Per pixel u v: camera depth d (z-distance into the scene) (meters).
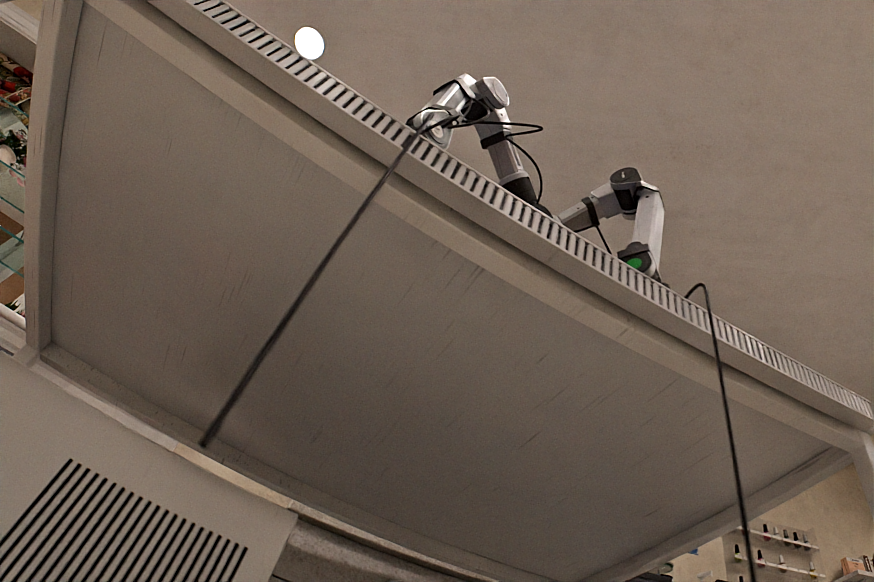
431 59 2.292
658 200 1.017
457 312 0.668
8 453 0.361
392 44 2.263
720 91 2.325
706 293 0.649
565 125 2.416
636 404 0.742
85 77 0.533
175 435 0.828
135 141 0.571
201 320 0.711
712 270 2.762
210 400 0.809
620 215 2.620
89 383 0.778
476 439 0.800
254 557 0.441
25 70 1.823
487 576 1.013
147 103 0.547
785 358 0.725
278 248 0.635
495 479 0.857
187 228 0.630
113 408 1.152
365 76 2.332
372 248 0.627
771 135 2.411
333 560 0.929
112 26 0.504
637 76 2.306
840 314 2.902
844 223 2.619
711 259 2.730
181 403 0.824
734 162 2.477
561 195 2.578
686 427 0.767
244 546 0.443
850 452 0.757
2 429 0.369
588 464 0.821
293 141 0.530
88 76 0.533
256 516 0.472
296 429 0.826
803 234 2.652
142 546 0.385
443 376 0.729
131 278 0.682
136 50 0.517
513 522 0.934
